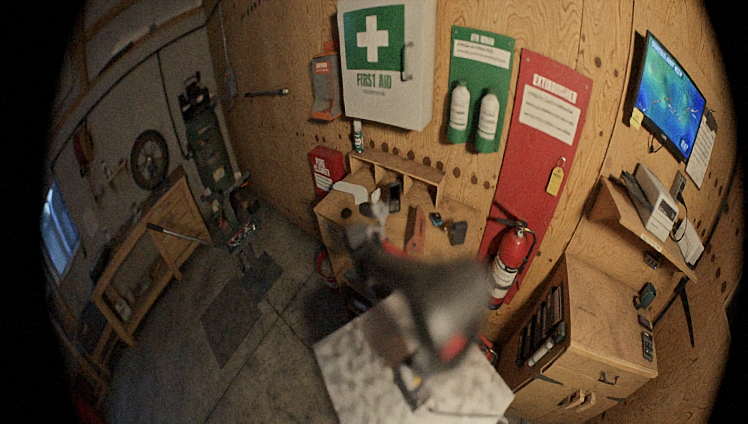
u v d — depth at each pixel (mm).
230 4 1113
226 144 2448
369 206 926
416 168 983
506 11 498
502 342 1318
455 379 495
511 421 986
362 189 1066
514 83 613
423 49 622
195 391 942
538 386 692
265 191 2407
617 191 447
